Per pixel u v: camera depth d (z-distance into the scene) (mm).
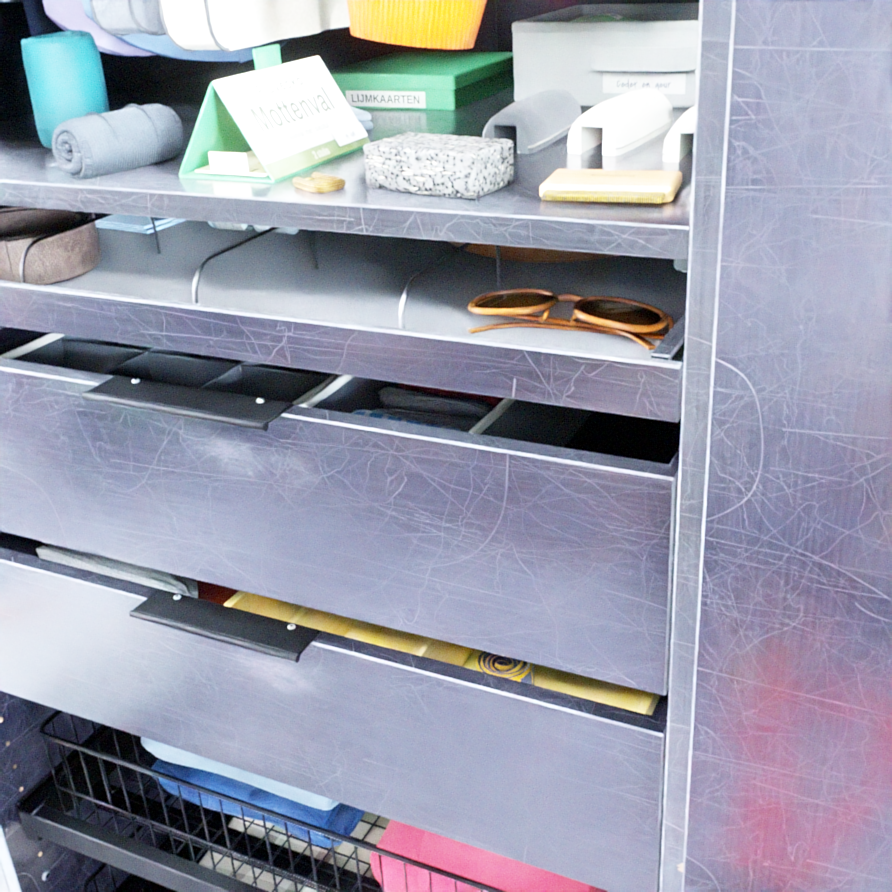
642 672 711
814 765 652
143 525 868
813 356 549
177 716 954
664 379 617
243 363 1008
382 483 741
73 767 1227
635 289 819
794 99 503
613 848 789
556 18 1019
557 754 774
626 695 971
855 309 530
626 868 791
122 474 853
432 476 719
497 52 1066
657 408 627
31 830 1177
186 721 951
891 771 630
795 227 527
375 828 1375
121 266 947
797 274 535
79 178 767
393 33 650
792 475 581
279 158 739
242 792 1178
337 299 835
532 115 778
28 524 933
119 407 823
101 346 1073
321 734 879
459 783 832
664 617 685
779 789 671
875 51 480
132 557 890
